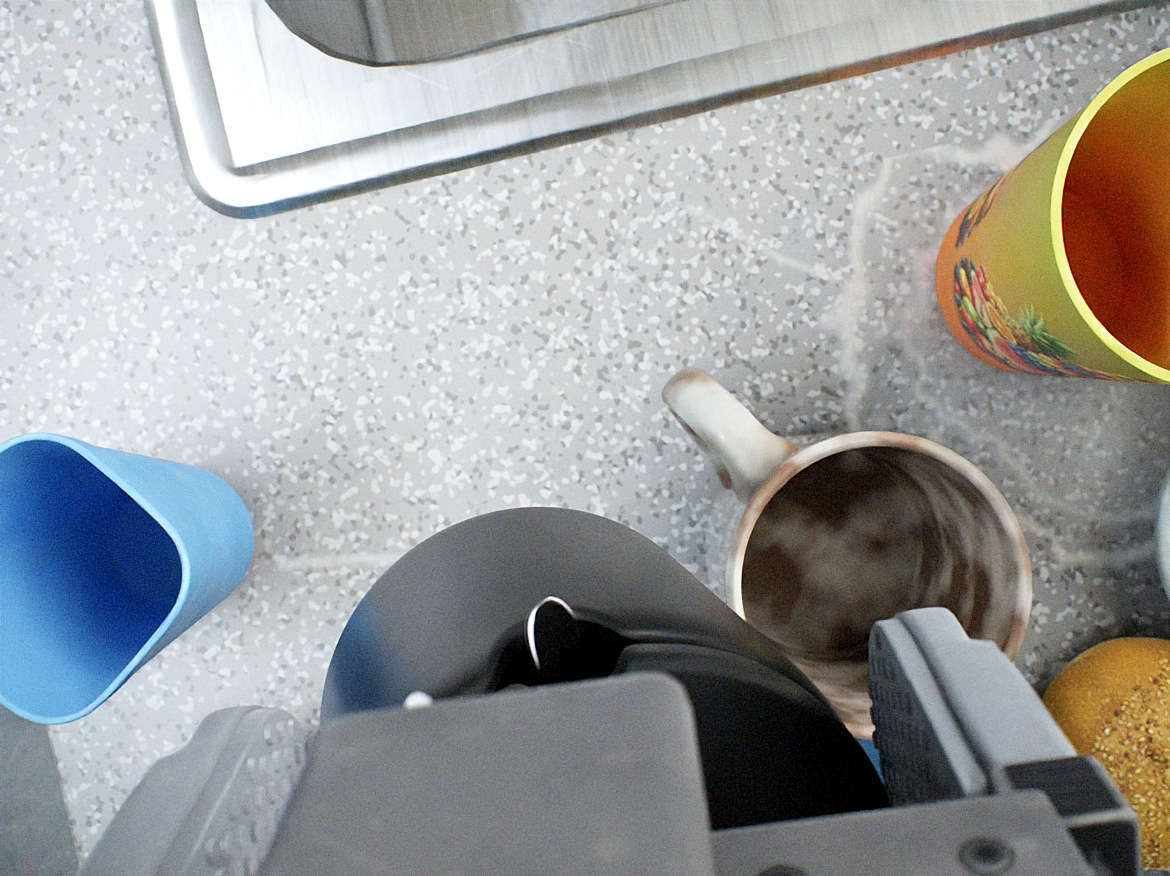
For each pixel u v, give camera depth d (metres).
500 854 0.077
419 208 0.399
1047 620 0.400
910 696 0.145
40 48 0.399
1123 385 0.399
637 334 0.400
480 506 0.401
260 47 0.397
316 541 0.401
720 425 0.315
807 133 0.398
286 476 0.401
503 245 0.399
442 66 0.396
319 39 0.445
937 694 0.140
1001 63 0.398
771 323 0.399
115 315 0.401
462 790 0.085
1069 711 0.378
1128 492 0.400
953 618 0.158
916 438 0.305
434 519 0.401
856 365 0.399
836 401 0.400
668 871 0.073
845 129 0.398
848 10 0.395
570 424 0.400
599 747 0.087
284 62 0.397
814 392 0.400
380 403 0.401
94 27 0.399
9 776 1.320
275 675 0.402
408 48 0.568
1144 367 0.273
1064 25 0.397
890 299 0.399
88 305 0.401
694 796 0.082
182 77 0.395
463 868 0.076
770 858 0.106
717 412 0.316
